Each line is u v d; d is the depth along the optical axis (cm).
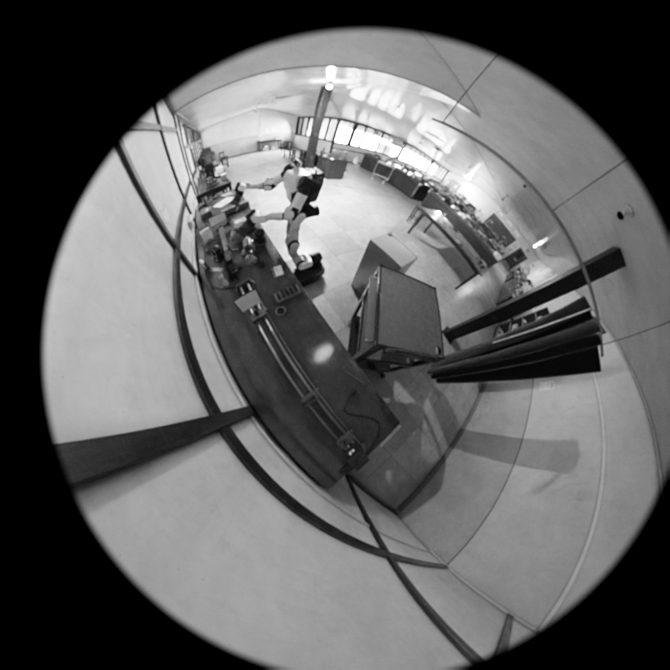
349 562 25.0
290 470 61.3
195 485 12.7
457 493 126.1
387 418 95.5
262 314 74.0
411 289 103.9
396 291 97.8
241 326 74.8
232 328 72.3
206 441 25.9
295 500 41.0
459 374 149.2
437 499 136.1
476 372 129.0
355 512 75.5
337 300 196.8
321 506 54.1
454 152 204.9
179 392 24.3
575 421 60.7
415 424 196.8
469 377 146.3
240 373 69.8
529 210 154.1
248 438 49.5
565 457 48.9
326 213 234.1
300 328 88.6
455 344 265.3
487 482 110.6
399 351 89.1
